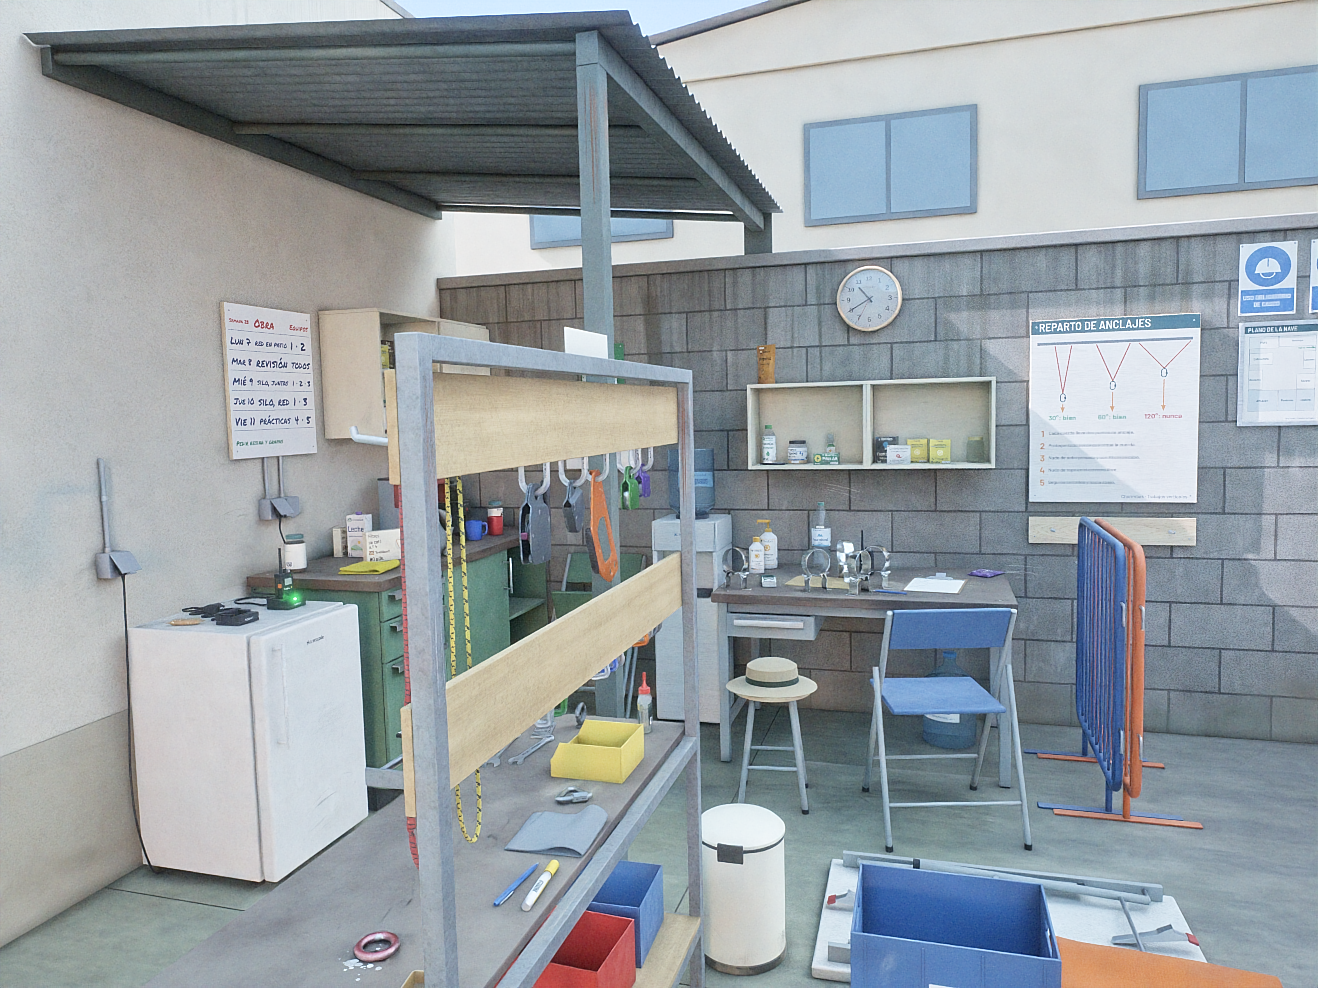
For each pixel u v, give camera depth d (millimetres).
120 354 3040
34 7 2750
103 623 2978
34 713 2750
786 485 4522
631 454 2114
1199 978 1925
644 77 2589
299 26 2446
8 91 2673
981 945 2085
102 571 2944
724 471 4608
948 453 4154
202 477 3380
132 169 3085
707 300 4561
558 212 4682
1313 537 3880
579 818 1673
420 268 4812
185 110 3253
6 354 2667
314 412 3959
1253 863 2949
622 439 1763
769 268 4457
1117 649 3122
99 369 2964
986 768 3768
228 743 2902
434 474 1044
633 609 1827
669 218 4520
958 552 4309
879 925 2149
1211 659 4032
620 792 1841
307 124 3379
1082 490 4110
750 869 2407
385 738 3465
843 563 4028
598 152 2278
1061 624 4202
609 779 1891
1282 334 3845
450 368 4482
